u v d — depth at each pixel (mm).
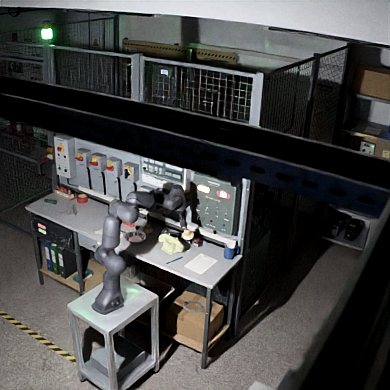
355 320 470
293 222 4440
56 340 3688
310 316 4100
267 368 3532
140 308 2988
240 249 3407
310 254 5007
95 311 2934
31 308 4017
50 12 6656
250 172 843
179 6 2760
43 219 3894
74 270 4216
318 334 427
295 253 5016
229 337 3797
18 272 4476
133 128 951
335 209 4884
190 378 3418
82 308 2951
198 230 3526
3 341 3619
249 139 958
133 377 3228
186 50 5610
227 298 3751
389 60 4458
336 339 443
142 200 2837
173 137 906
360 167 852
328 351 431
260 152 943
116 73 6359
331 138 4906
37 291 4236
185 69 5644
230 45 5356
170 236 3400
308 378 419
